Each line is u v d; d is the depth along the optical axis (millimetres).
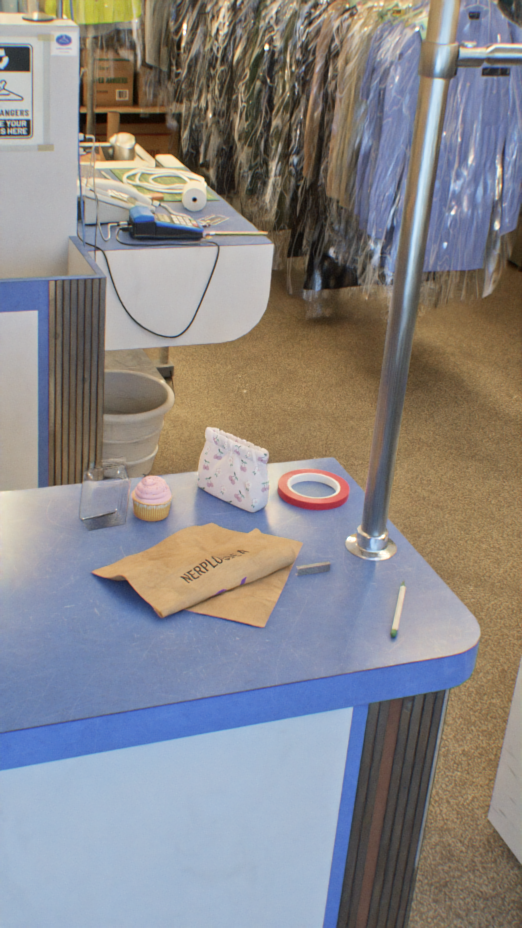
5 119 3031
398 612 1767
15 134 3056
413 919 2486
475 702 3116
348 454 4264
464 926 2481
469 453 4345
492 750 2960
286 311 5425
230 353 4962
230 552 1827
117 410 4099
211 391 4628
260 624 1723
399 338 1759
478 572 3659
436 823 2729
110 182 3439
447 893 2553
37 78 3015
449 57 1587
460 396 4771
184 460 4129
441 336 5310
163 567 1775
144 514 1944
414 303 1740
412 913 2499
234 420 4427
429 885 2569
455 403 4710
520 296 5846
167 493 1948
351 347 5120
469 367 5033
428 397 4739
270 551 1826
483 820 2749
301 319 5355
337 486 2075
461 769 2891
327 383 4778
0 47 2953
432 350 5162
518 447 4419
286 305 5490
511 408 4710
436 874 2597
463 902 2536
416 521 3895
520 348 5261
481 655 3294
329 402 4626
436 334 5326
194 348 4977
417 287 1731
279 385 4726
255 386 4700
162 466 4080
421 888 2560
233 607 1749
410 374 4921
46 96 3042
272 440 4312
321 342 5142
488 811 2775
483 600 3529
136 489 1952
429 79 1603
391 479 1868
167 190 3774
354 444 4335
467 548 3775
